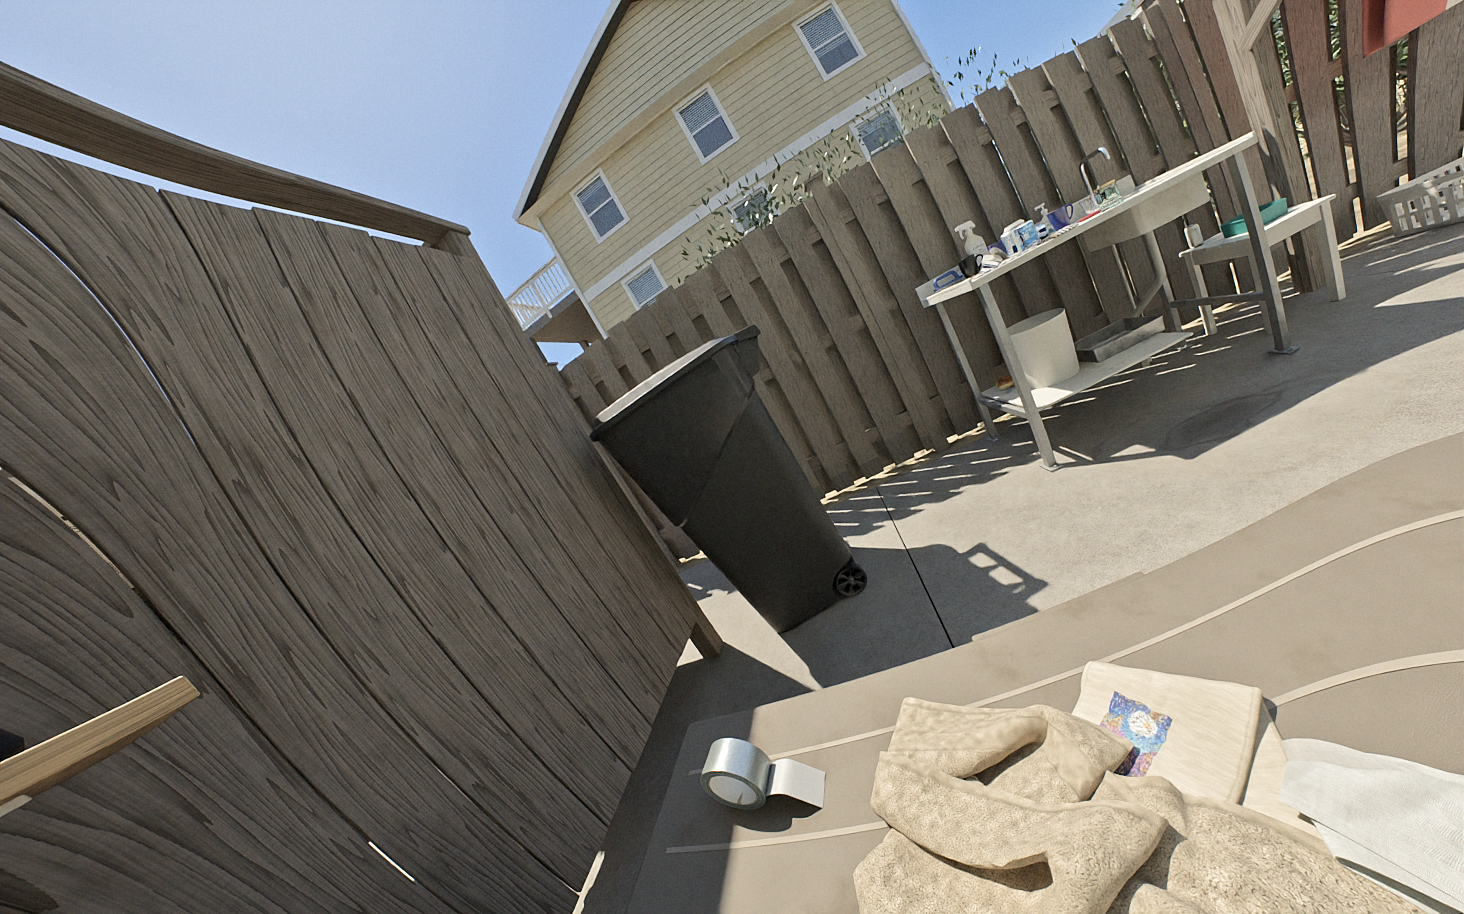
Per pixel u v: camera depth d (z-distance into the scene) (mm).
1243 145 1035
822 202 2000
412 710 593
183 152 555
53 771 140
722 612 1893
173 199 520
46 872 276
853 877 264
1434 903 138
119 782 305
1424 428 691
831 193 2035
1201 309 1667
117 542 358
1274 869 151
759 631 1586
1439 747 166
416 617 682
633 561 1365
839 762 384
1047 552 1140
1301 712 202
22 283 375
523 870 599
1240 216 1413
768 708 507
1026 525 1305
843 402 2301
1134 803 203
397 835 476
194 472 448
